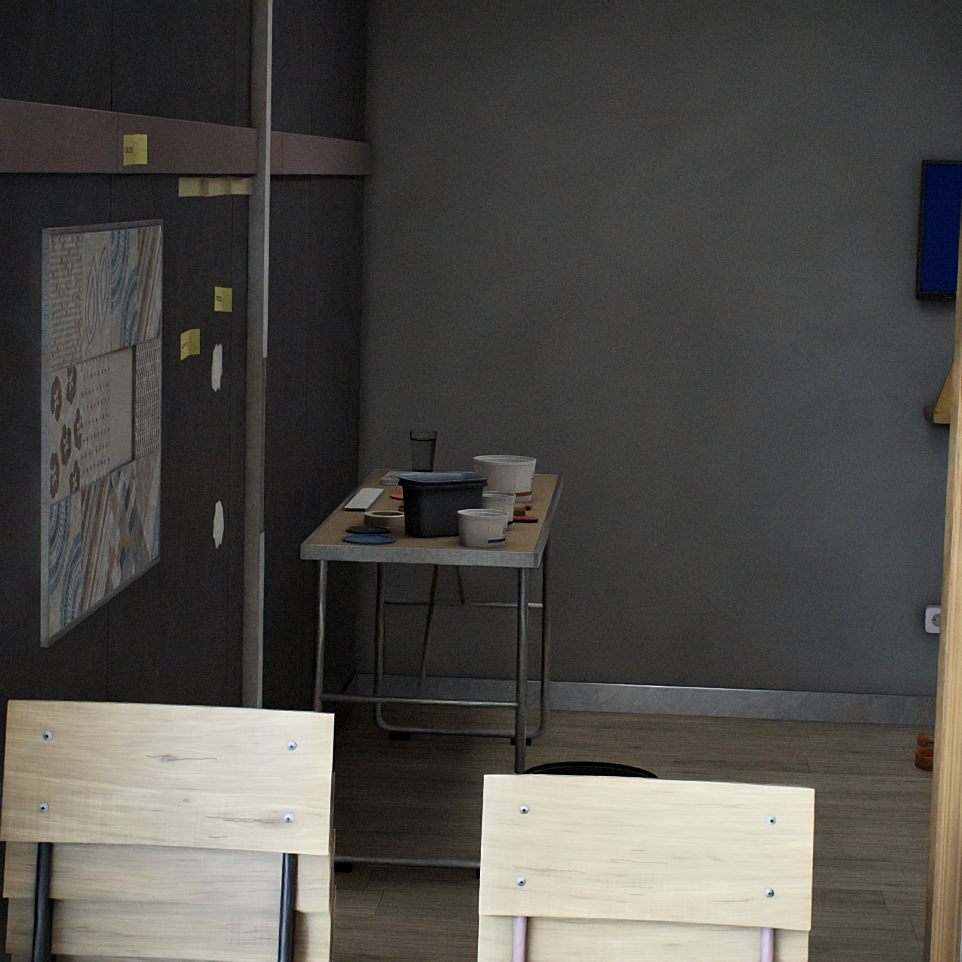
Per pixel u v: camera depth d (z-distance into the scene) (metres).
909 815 6.485
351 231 7.236
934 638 7.545
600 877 2.946
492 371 7.543
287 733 2.935
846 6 7.328
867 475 7.498
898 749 7.238
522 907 2.943
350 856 5.825
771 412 7.495
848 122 7.370
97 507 3.965
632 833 2.949
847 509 7.515
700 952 2.957
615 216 7.456
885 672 7.569
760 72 7.371
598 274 7.482
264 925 2.973
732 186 7.419
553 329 7.513
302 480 6.390
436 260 7.513
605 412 7.533
